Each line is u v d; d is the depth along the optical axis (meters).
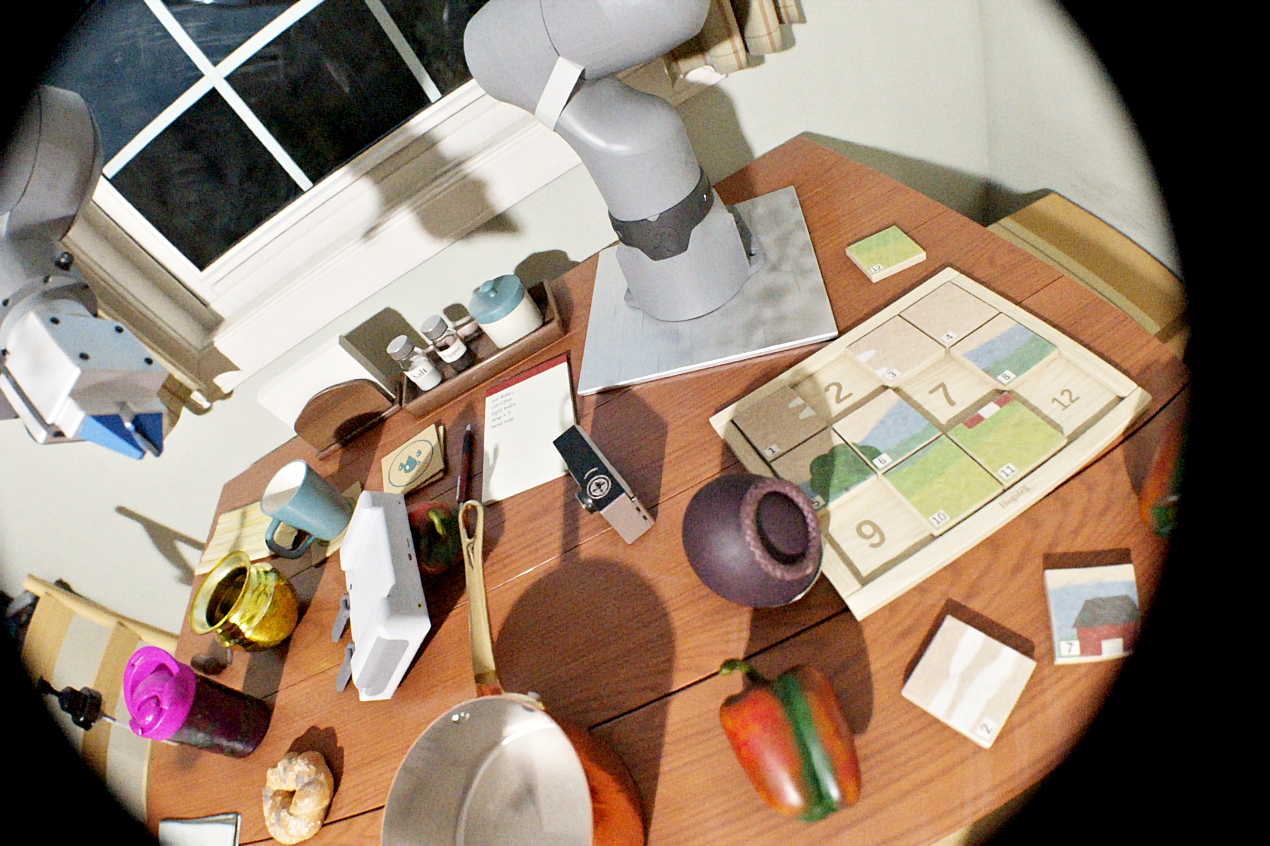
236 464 1.057
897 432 0.431
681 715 0.385
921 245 0.564
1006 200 1.032
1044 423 0.374
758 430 0.496
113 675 0.805
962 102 0.928
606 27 0.423
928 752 0.299
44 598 0.761
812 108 0.880
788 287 0.607
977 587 0.345
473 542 0.430
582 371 0.681
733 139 0.885
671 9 0.401
